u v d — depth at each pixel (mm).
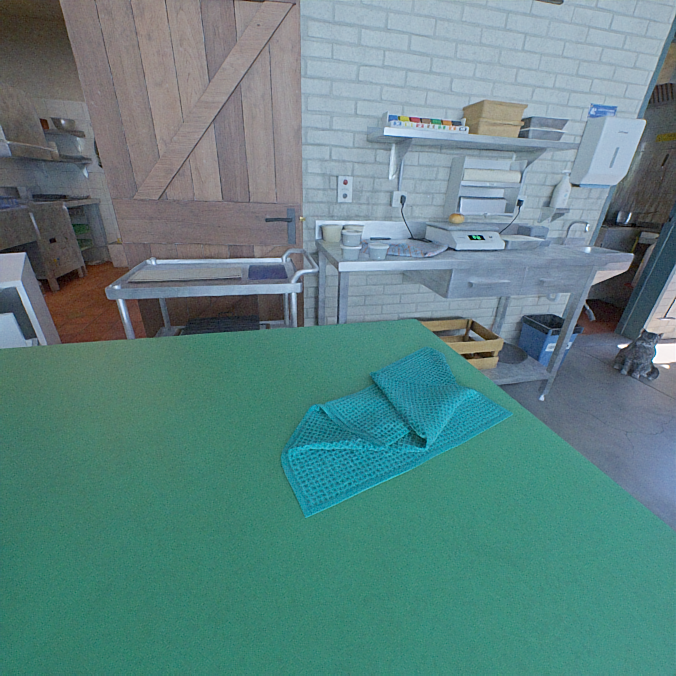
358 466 489
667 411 1913
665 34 1733
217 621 314
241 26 1233
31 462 478
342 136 1598
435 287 1571
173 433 543
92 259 4786
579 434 1704
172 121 1346
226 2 1200
